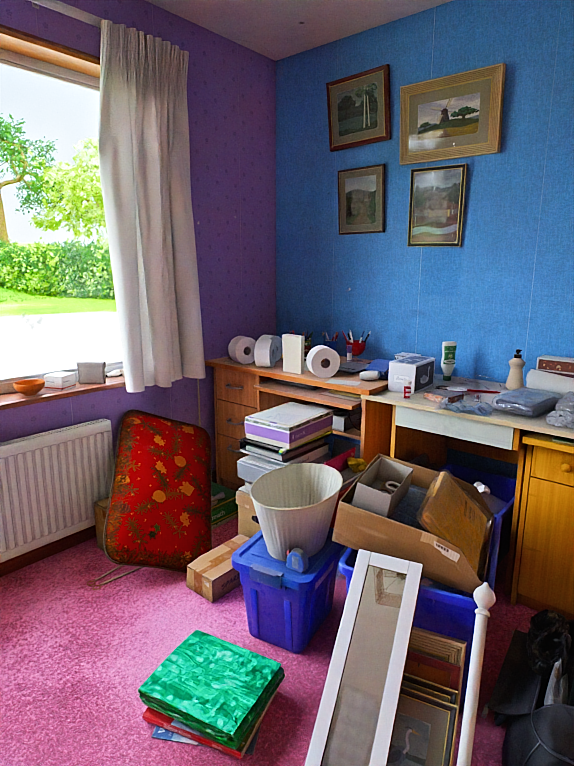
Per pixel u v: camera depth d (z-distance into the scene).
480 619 1.255
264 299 3.091
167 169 2.316
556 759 1.093
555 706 1.161
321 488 1.906
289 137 2.910
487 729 1.412
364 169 2.599
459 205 2.329
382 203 2.574
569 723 1.123
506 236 2.245
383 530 1.444
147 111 2.201
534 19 2.046
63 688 1.543
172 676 1.457
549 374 2.034
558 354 2.185
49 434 2.097
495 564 1.475
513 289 2.261
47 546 2.231
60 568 2.159
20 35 1.876
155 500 2.139
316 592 1.686
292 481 1.913
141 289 2.315
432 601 1.360
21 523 2.044
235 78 2.685
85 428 2.202
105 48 2.008
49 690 1.535
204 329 2.762
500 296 2.302
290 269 3.059
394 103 2.477
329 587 1.802
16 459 2.000
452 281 2.433
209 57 2.541
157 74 2.180
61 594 1.989
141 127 2.168
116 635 1.768
